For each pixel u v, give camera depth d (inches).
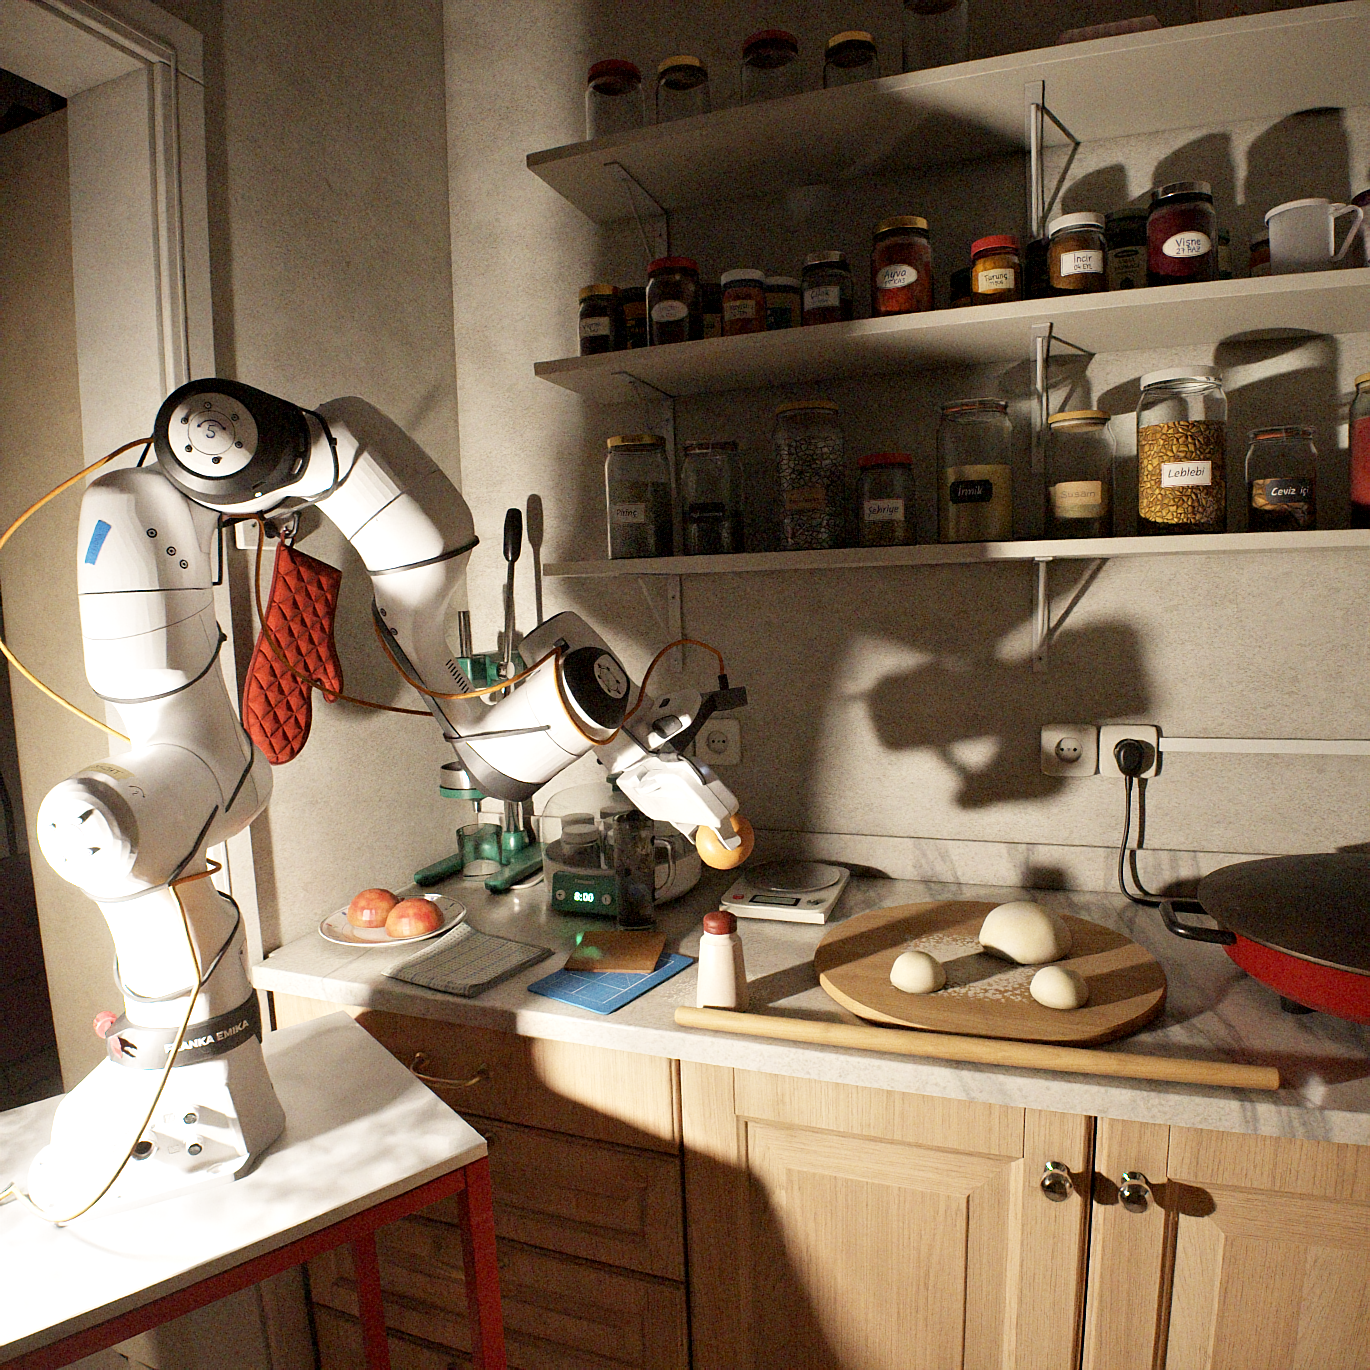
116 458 43.77
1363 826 49.02
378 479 31.41
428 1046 44.52
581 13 59.43
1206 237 41.50
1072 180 50.57
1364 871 38.61
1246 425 48.98
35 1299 24.69
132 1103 29.82
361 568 56.24
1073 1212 34.52
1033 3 50.09
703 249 58.41
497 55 61.86
